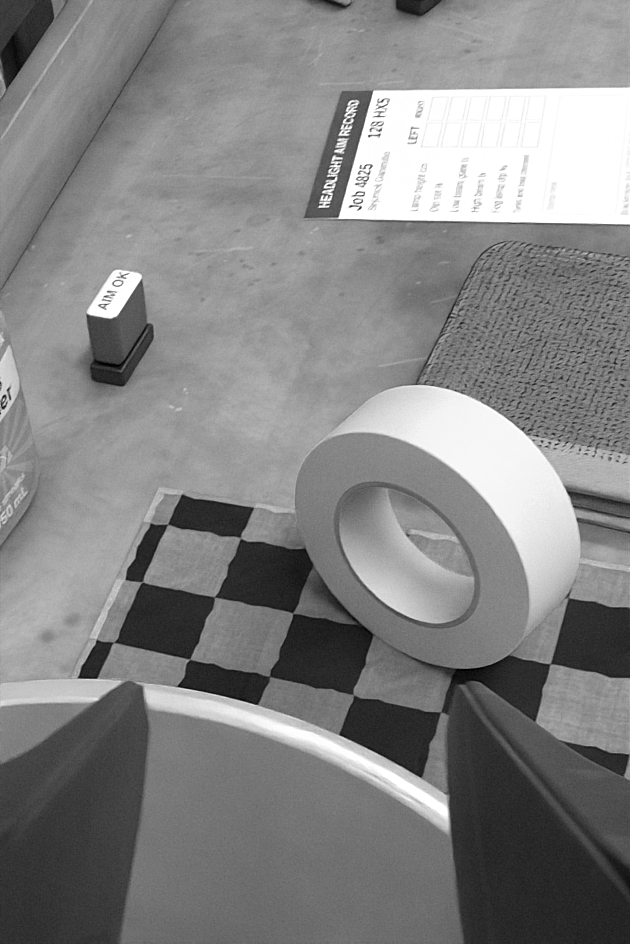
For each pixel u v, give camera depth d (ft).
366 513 1.816
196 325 2.382
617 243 2.290
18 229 2.541
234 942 1.074
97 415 2.302
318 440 2.168
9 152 2.416
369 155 2.552
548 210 2.365
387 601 1.838
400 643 1.884
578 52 2.612
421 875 0.800
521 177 2.430
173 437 2.236
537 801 0.326
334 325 2.312
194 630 1.996
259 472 2.154
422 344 2.245
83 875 0.391
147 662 1.979
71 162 2.692
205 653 1.968
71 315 2.465
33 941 0.330
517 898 0.353
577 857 0.286
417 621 1.807
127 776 0.460
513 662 1.856
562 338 2.100
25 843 0.312
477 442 1.526
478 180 2.448
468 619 1.709
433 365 2.083
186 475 2.181
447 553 1.984
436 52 2.704
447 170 2.482
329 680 1.899
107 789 0.420
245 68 2.804
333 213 2.476
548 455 1.961
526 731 0.381
